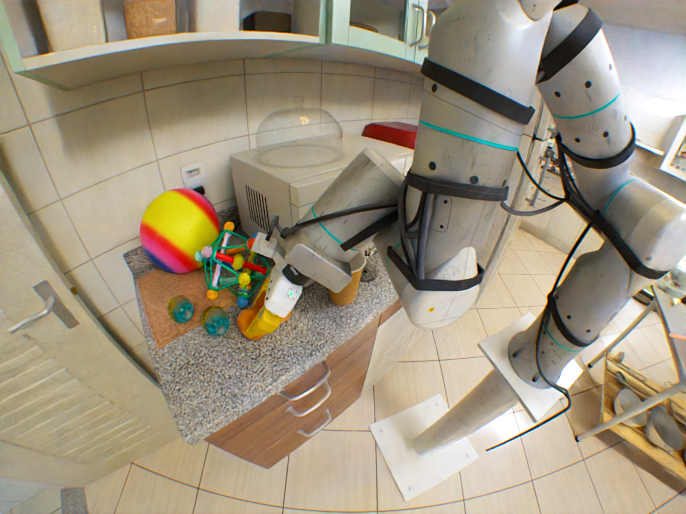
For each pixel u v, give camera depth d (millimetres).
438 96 175
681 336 499
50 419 400
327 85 807
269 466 778
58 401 417
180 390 374
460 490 785
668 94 1067
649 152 1447
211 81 538
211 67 513
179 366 413
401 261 293
